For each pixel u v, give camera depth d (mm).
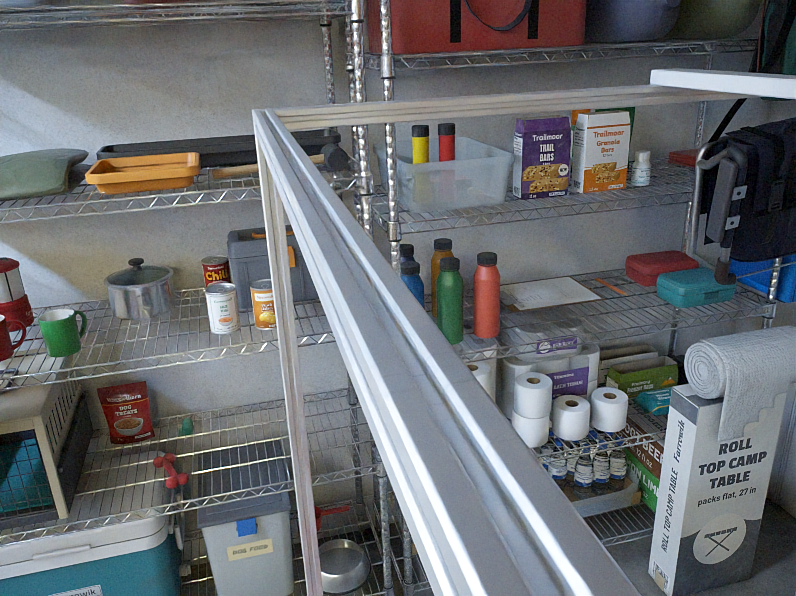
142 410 1979
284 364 749
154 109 1841
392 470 131
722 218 1636
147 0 1402
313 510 827
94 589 1827
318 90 1936
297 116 663
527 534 98
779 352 1885
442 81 2020
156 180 1477
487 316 1852
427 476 106
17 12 1380
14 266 1718
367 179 1568
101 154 1649
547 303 2093
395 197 1606
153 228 1950
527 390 1972
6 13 1375
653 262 2201
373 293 193
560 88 2125
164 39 1788
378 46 1674
